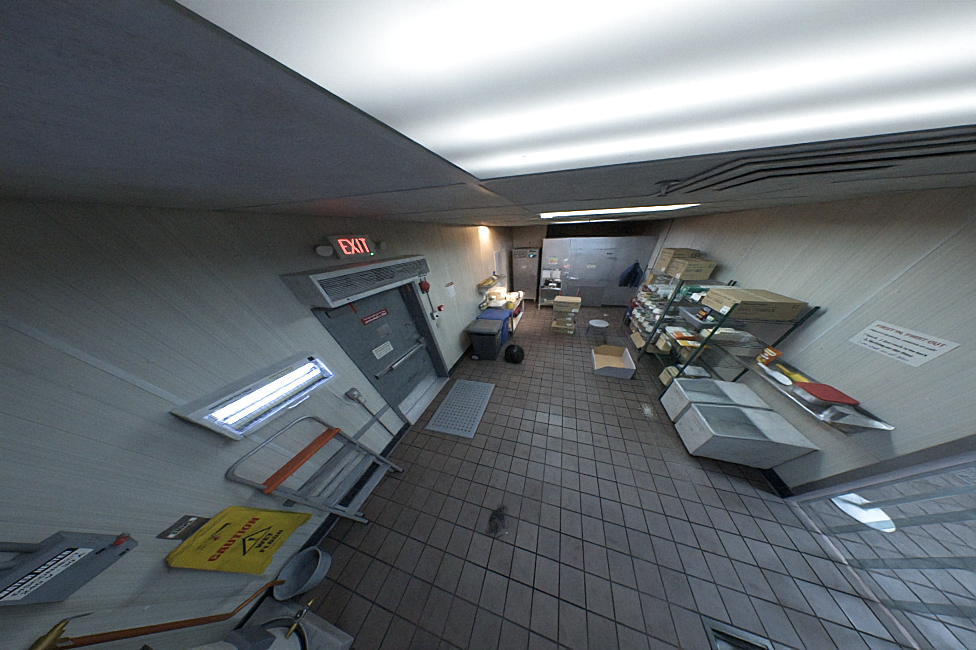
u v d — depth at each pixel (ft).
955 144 1.218
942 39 0.521
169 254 2.519
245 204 2.449
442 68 0.551
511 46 0.493
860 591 3.861
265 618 3.601
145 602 2.663
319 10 0.399
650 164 1.431
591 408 8.017
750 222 7.149
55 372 2.014
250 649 2.749
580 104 0.734
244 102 0.661
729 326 6.610
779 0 0.414
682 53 0.533
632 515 4.998
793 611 3.691
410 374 7.987
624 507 5.146
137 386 2.424
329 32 0.443
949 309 3.330
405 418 7.222
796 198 4.172
